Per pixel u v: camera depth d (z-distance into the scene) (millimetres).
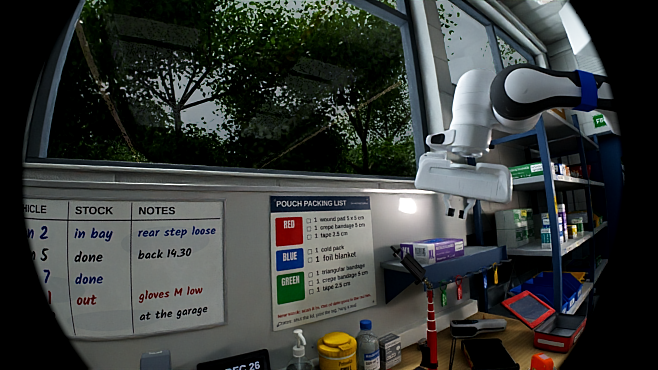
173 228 652
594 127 2520
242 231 748
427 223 1154
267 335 737
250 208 769
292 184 889
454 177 553
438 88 1423
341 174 1122
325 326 833
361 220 965
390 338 850
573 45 2098
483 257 995
